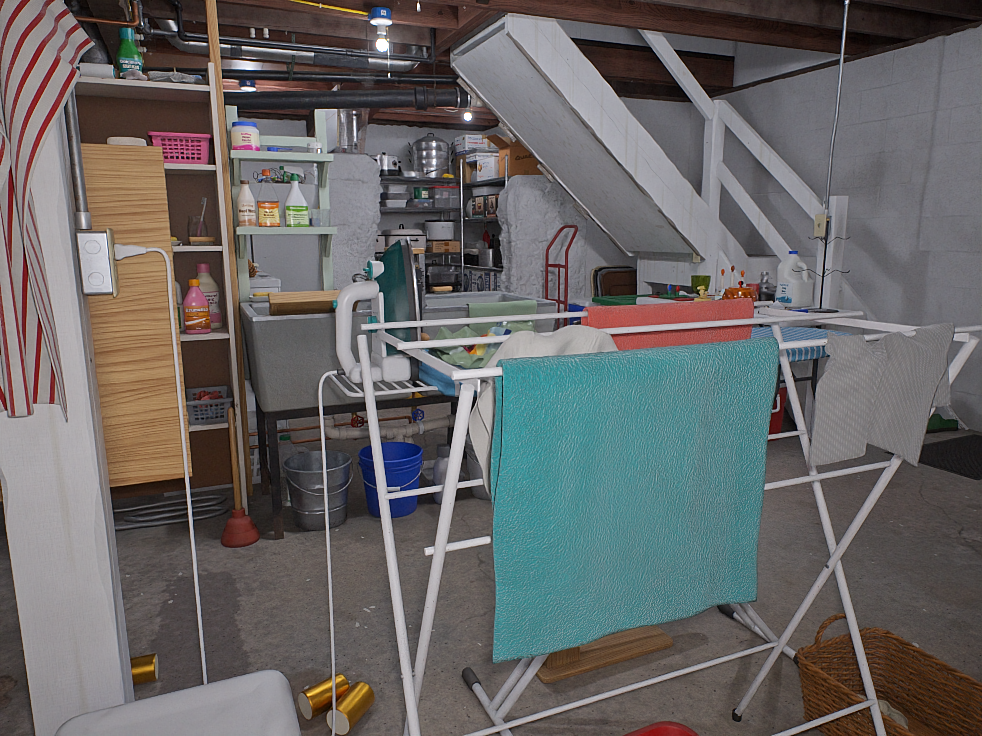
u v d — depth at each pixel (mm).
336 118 4795
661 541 885
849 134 4632
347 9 3660
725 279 4526
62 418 1133
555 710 1298
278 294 2447
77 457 1151
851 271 4700
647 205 4433
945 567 2406
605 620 867
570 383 788
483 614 2122
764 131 5298
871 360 946
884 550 2534
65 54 994
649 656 1909
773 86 5185
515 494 790
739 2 3656
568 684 1793
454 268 7014
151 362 1296
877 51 4426
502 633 821
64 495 1153
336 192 5235
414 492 1103
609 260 5969
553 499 806
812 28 4377
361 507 2952
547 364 782
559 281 5492
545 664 1839
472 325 2766
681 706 1709
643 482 855
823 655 1681
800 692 1759
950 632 2019
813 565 2422
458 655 1918
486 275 6677
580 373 793
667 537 887
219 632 2037
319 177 3032
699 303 1397
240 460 2832
